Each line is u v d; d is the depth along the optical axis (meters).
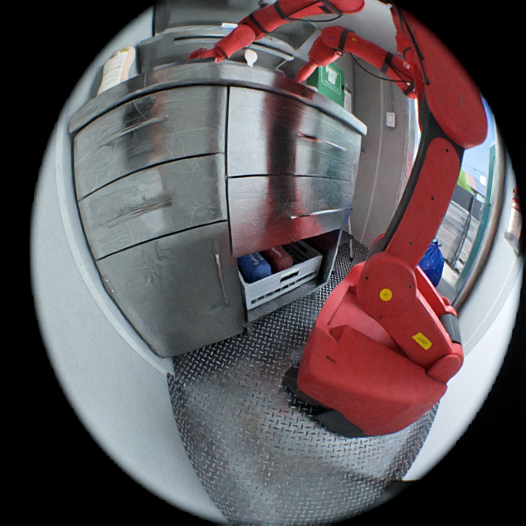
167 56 0.189
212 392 0.413
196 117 0.191
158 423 0.138
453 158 0.084
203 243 0.320
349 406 0.211
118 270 0.202
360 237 1.363
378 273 0.257
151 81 0.084
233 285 0.424
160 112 0.143
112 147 0.106
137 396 0.136
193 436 0.225
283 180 0.363
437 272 0.822
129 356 0.193
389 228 0.293
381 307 0.266
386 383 0.184
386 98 0.628
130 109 0.095
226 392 0.428
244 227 0.363
